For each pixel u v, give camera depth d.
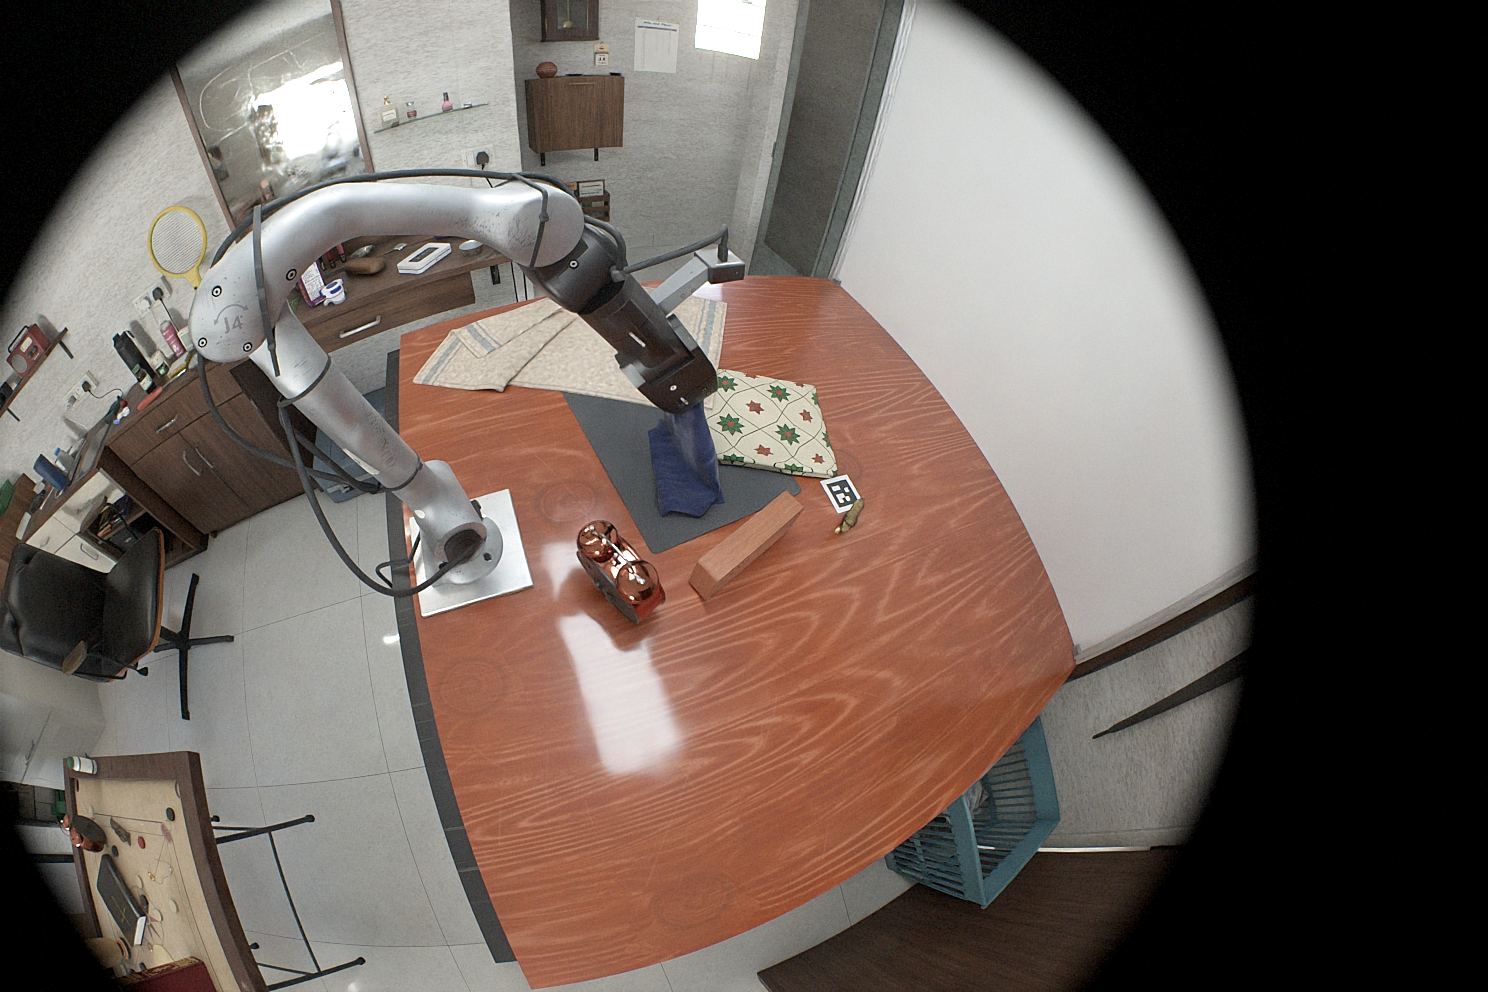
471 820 0.452
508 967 0.859
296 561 1.427
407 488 0.409
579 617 0.570
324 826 1.019
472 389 0.744
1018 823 0.717
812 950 0.837
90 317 0.528
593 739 0.503
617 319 0.373
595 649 0.552
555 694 0.526
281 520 1.506
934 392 0.804
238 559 1.424
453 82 0.629
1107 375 0.333
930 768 0.464
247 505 1.396
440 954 0.859
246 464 1.229
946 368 0.755
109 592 0.837
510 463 0.674
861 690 0.523
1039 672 0.511
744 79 1.313
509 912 0.399
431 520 0.457
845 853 0.423
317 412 0.279
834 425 0.728
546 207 0.243
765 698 0.523
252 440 1.161
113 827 0.386
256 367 1.068
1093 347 0.342
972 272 0.553
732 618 0.570
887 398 0.775
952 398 0.771
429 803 1.095
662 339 0.414
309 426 1.494
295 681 1.229
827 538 0.624
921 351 0.812
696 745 0.499
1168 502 0.258
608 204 1.998
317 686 1.229
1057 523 0.552
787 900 0.400
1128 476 0.344
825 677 0.533
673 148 1.773
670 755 0.494
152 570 0.904
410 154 0.805
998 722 0.481
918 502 0.660
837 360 0.817
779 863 0.426
